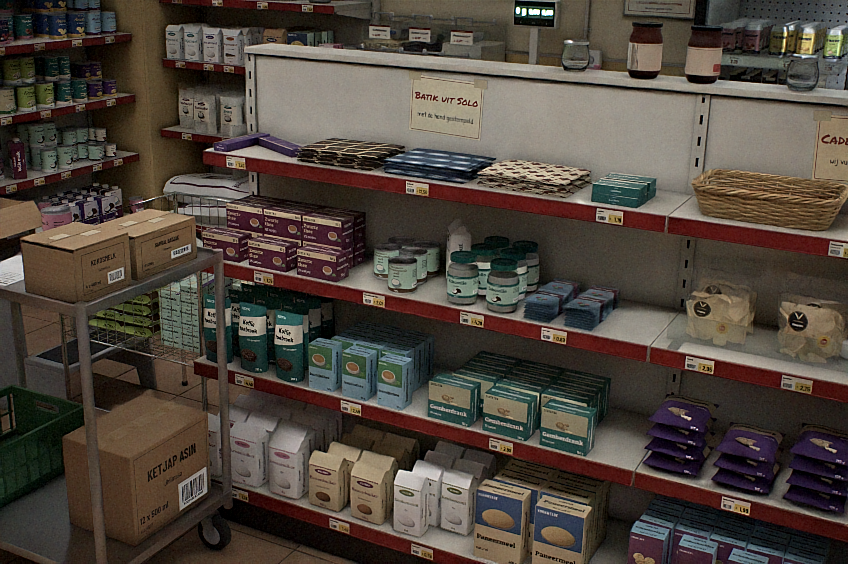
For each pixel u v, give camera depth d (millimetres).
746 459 2350
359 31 5297
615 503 2842
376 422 3148
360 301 2704
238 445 2943
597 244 2667
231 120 5341
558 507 2529
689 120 2476
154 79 5478
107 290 2403
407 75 2789
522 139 2685
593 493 2596
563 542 2528
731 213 2316
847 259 2164
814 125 2350
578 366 2784
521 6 4752
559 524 2519
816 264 2428
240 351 2933
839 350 2241
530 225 2739
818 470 2262
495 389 2612
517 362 2779
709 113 2451
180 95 5568
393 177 2622
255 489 2954
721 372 2304
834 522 2245
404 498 2716
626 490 2816
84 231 2428
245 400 3123
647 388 2708
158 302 3347
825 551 2373
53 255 2328
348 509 2863
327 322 3017
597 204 2401
